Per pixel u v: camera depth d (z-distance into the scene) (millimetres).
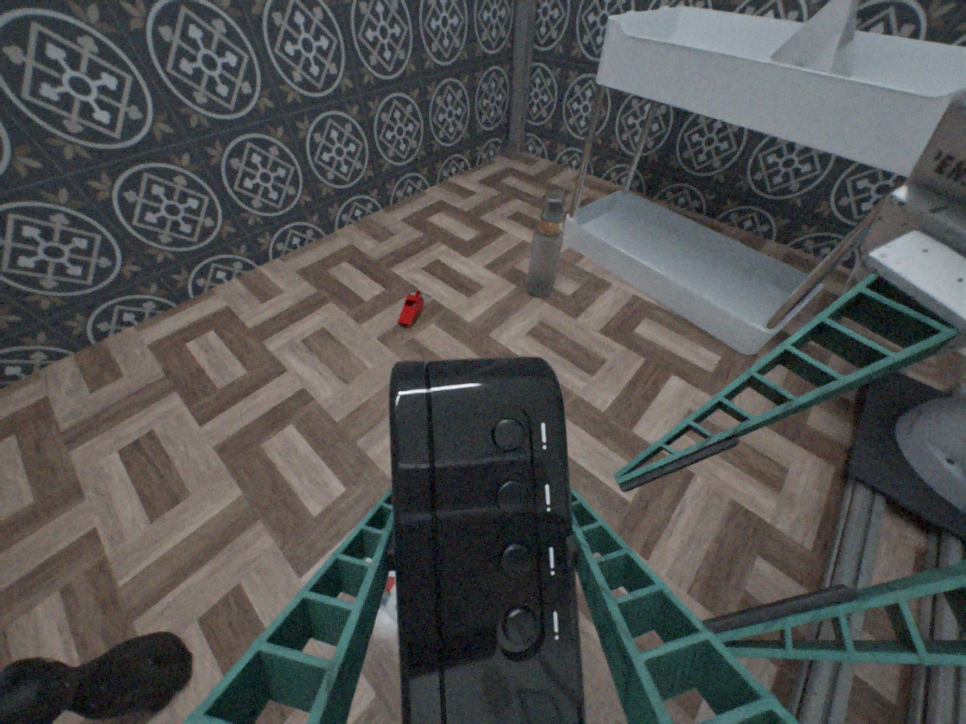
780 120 297
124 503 315
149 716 230
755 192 563
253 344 435
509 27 627
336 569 69
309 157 501
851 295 78
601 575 64
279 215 514
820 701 222
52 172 336
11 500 315
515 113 741
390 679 243
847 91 260
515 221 618
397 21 488
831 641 68
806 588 277
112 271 409
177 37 347
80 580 277
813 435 362
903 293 73
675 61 335
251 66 401
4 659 246
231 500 317
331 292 497
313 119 478
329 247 565
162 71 353
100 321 426
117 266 410
